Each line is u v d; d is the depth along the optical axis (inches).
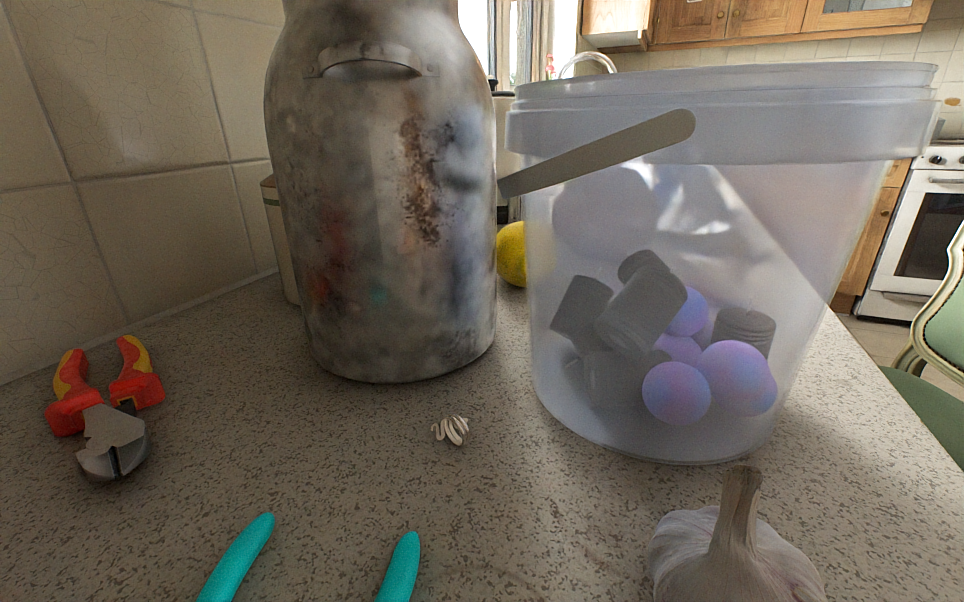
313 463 9.63
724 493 5.69
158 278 16.75
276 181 11.22
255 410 11.44
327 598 6.92
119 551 7.76
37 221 13.24
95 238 14.68
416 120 9.55
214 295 18.90
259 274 21.06
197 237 17.98
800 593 5.30
